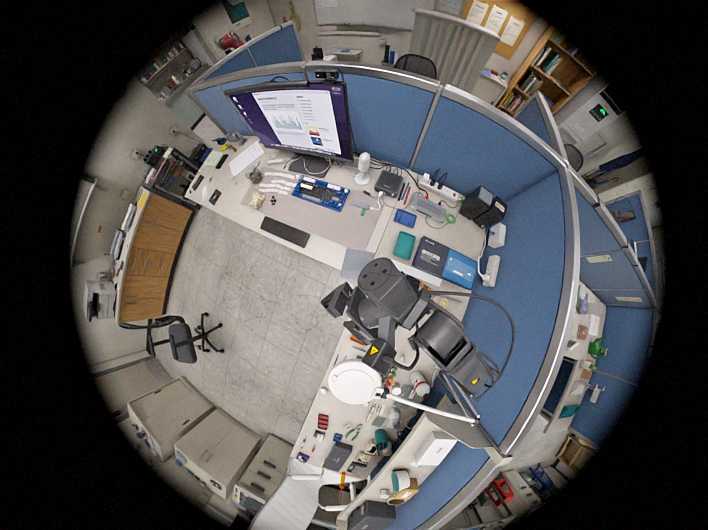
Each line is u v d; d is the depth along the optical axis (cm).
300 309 139.5
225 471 56.0
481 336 52.3
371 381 32.4
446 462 29.5
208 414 107.2
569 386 56.7
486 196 57.0
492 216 60.0
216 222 151.7
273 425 120.0
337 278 143.2
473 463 22.5
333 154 61.9
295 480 53.4
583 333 60.6
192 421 80.9
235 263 145.0
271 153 79.5
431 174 75.3
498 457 18.3
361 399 31.7
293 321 138.0
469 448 27.3
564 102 71.5
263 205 74.2
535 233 41.0
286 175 75.8
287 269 144.2
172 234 125.9
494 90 115.1
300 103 37.1
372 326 26.1
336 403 61.6
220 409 118.0
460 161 57.9
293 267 144.5
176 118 87.1
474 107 32.9
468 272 65.2
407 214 73.2
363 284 20.0
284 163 78.0
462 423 31.7
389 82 36.4
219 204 75.3
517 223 51.9
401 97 40.8
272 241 147.8
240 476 68.9
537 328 30.1
